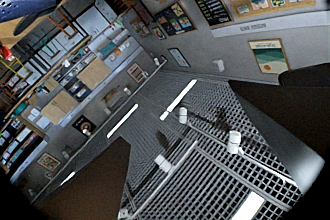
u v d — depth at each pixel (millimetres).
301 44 1921
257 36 2373
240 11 2236
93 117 5938
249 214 1655
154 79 6566
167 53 5229
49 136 5276
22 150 4639
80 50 3834
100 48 5771
